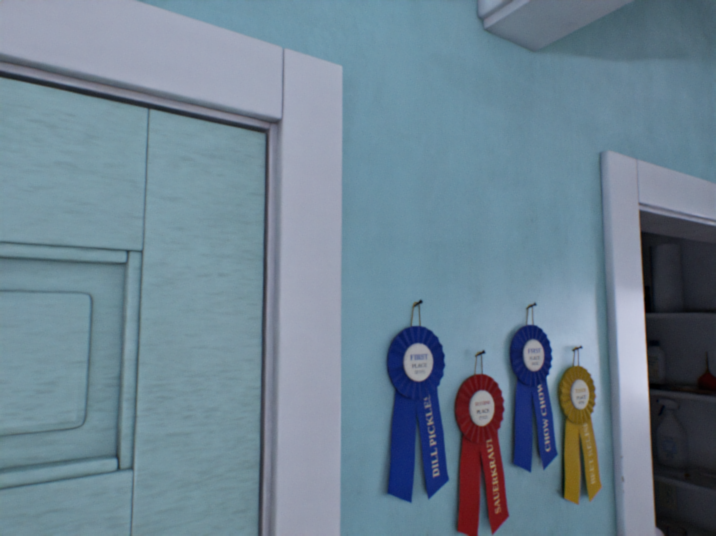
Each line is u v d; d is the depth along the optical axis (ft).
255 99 1.571
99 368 1.380
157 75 1.415
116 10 1.369
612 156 2.660
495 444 2.072
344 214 1.781
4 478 1.215
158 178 1.452
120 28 1.371
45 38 1.272
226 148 1.570
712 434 6.643
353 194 1.809
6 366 1.242
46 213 1.295
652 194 2.857
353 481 1.719
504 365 2.168
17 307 1.263
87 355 1.346
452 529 1.941
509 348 2.193
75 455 1.334
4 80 1.268
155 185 1.446
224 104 1.517
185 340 1.459
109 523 1.319
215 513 1.468
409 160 1.964
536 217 2.362
